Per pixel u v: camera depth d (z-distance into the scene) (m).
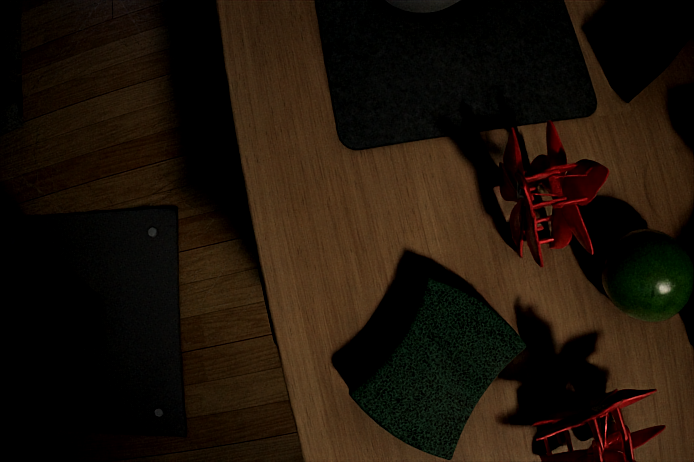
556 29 0.372
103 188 1.114
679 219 0.353
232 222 1.103
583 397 0.334
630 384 0.335
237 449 1.031
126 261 1.076
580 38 0.374
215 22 1.175
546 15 0.373
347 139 0.357
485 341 0.312
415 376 0.309
